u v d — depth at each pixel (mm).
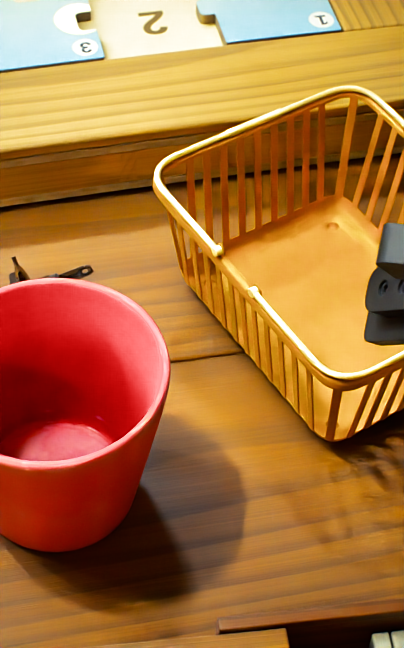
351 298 844
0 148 846
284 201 895
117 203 889
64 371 756
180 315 836
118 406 753
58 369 755
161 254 864
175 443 780
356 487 767
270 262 859
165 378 685
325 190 902
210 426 788
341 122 889
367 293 512
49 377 758
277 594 725
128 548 739
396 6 942
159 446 779
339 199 882
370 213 866
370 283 512
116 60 898
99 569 731
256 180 840
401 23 932
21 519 700
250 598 723
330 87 889
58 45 905
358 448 782
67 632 708
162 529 747
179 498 759
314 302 841
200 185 901
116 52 915
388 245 438
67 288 721
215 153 885
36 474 655
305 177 861
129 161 874
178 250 832
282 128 882
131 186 889
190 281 844
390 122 827
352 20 931
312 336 825
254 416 793
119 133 858
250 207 891
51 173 867
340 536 747
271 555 739
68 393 766
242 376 810
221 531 747
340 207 883
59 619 712
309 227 877
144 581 727
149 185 892
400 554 742
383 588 729
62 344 744
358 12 936
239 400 800
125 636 708
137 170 881
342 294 845
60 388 764
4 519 710
